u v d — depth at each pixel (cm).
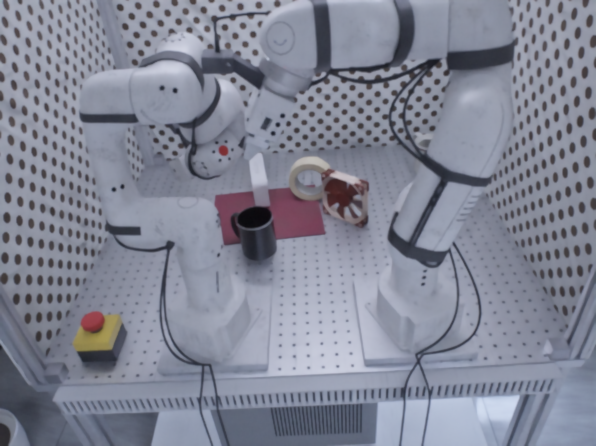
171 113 64.4
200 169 89.6
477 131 50.3
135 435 162.1
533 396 87.1
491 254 101.6
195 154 83.6
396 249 62.7
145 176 141.8
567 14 77.2
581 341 75.7
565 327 84.2
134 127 139.2
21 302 81.4
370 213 117.4
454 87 55.0
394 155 140.6
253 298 93.9
